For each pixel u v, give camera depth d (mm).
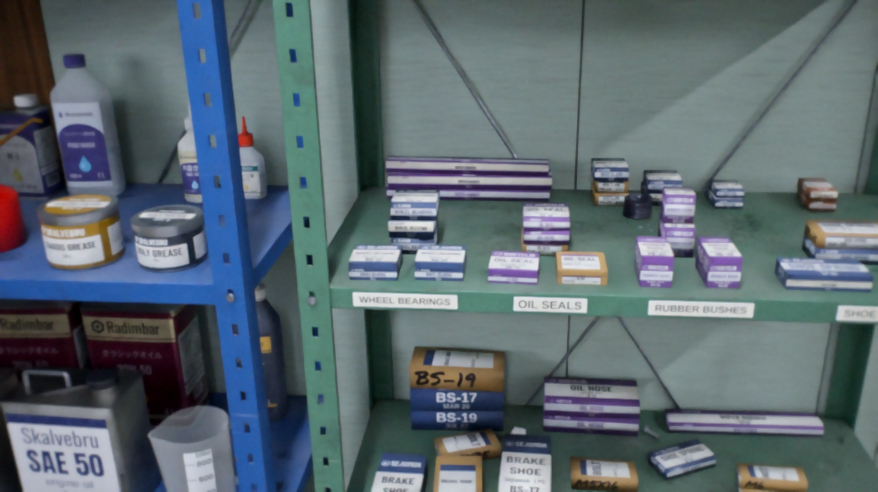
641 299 980
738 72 1295
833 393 1463
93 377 1210
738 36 1275
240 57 1368
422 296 1007
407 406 1537
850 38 1259
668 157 1355
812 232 1070
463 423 1455
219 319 1045
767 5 1254
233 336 1052
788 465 1351
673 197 1077
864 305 954
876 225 1070
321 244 992
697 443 1377
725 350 1472
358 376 1572
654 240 1036
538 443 1278
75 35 1384
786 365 1471
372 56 1329
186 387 1457
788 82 1281
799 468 1278
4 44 1403
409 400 1556
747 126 1324
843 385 1456
